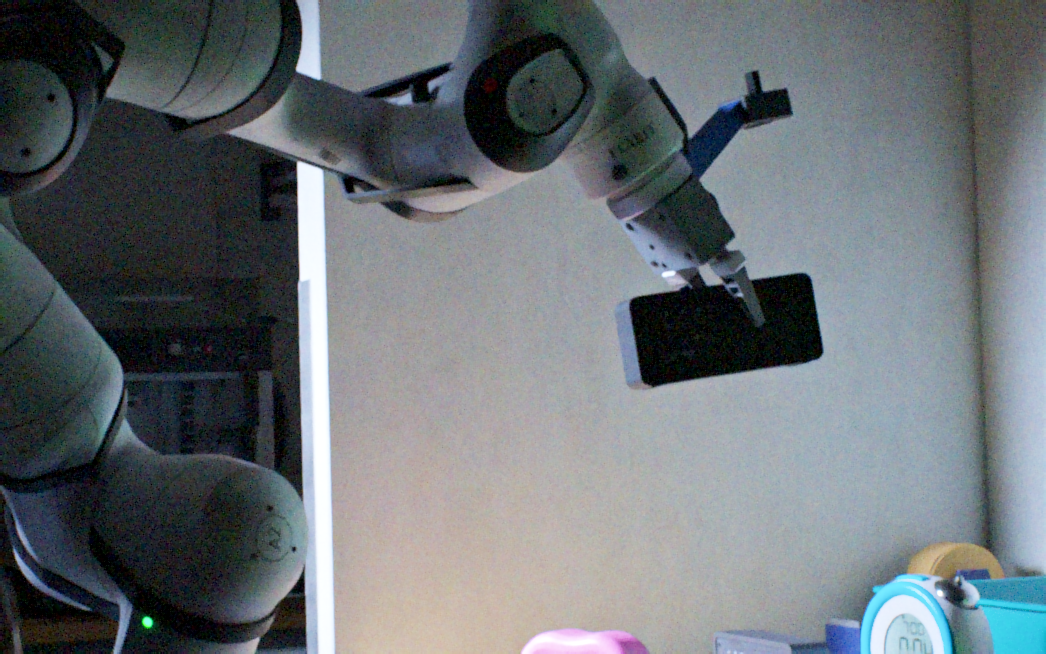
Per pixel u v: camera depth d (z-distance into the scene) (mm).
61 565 1553
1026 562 2427
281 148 1641
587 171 1695
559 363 2327
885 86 2481
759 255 2415
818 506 2423
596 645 1958
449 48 2304
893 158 2479
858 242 2458
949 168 2504
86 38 1414
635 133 1680
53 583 1573
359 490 2244
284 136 1628
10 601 3396
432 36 2298
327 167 1679
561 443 2323
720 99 2409
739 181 2411
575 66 1642
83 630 3811
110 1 1441
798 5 2448
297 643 3978
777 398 2413
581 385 2334
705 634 2368
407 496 2261
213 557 1462
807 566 2414
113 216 4574
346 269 2252
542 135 1613
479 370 2296
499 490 2296
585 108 1645
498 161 1611
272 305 4681
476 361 2295
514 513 2300
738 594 2384
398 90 1716
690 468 2372
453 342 2288
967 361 2498
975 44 2511
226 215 4656
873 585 2441
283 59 1511
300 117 1639
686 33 2399
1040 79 2395
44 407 1456
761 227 2418
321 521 2255
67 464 1505
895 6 2491
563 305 2332
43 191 4527
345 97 1676
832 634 2363
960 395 2492
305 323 2298
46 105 1368
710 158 1744
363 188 1708
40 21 1397
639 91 1687
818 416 2429
